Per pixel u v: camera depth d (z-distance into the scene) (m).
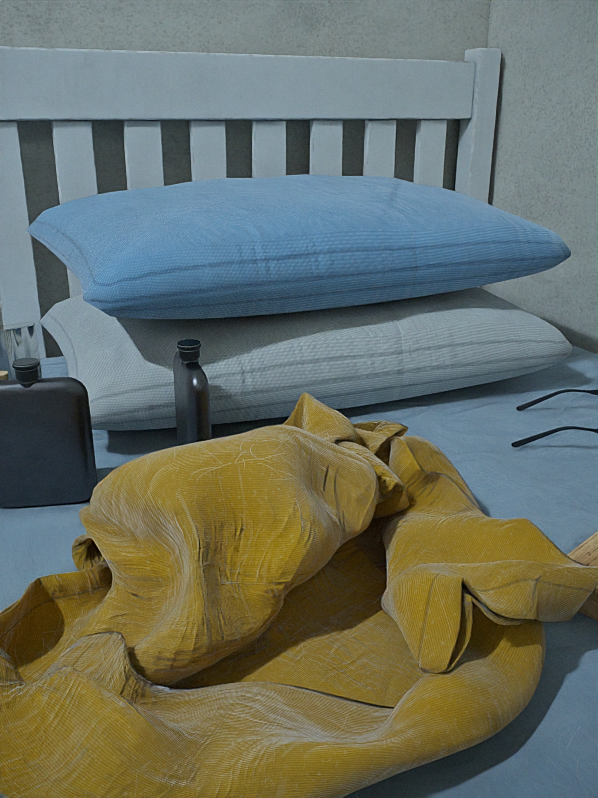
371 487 0.522
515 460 0.755
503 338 0.885
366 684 0.449
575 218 1.175
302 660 0.469
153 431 0.825
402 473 0.565
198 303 0.723
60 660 0.452
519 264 0.878
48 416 0.633
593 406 0.895
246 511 0.474
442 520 0.538
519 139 1.265
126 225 0.757
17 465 0.644
